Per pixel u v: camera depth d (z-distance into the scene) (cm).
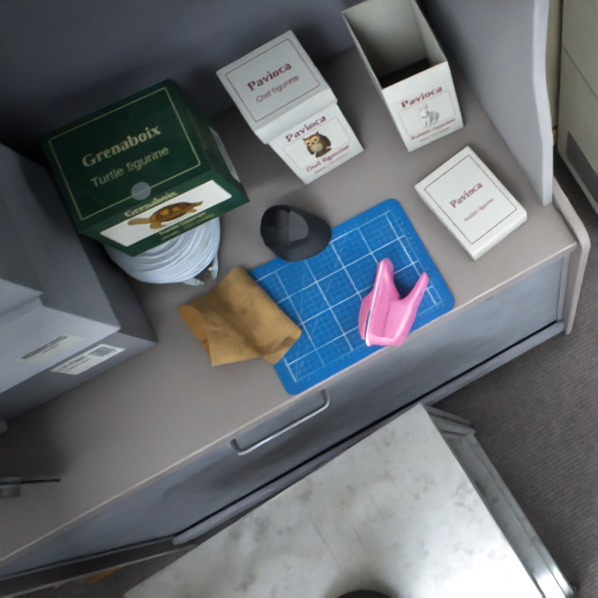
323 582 85.5
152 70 78.9
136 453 81.8
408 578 85.6
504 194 85.4
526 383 152.0
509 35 60.3
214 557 86.1
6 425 82.4
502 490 133.7
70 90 75.4
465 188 85.6
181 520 126.9
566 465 148.4
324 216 88.1
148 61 77.4
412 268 86.3
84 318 68.0
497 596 85.2
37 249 66.0
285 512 87.3
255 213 88.1
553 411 150.8
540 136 69.7
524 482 147.6
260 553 86.2
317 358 83.9
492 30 64.9
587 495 147.0
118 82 77.9
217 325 79.9
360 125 90.7
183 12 74.0
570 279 108.3
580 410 150.8
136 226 70.7
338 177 89.2
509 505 133.1
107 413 82.8
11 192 67.2
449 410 150.8
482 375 151.1
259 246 87.2
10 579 95.4
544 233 87.6
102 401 83.1
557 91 142.2
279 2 79.7
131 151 68.4
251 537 86.6
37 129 77.8
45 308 62.1
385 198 88.6
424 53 90.5
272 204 88.4
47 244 69.0
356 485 88.0
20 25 65.7
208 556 86.2
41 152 81.2
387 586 85.4
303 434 114.5
